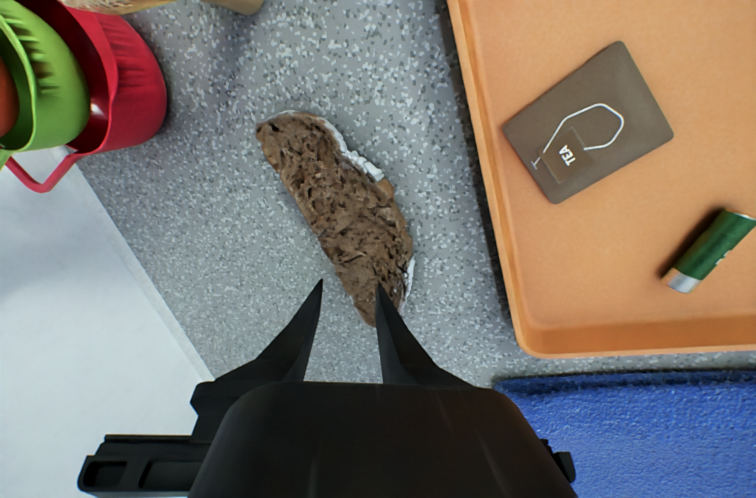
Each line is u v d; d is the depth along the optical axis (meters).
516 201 0.192
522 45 0.157
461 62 0.148
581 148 0.164
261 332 0.319
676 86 0.149
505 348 0.246
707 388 0.201
